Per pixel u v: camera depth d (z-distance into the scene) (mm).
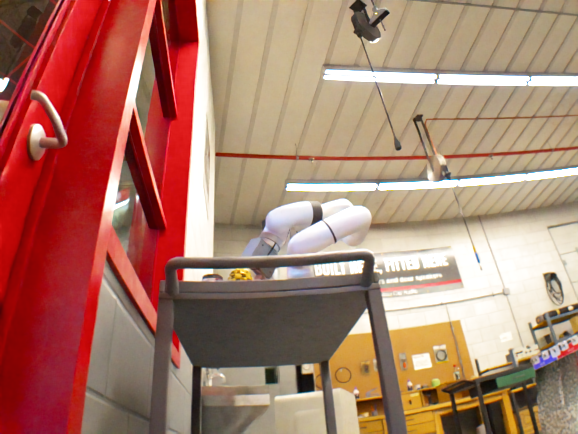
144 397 837
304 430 1756
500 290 5337
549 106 4940
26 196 672
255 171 5349
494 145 5318
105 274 702
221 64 4314
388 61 4339
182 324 893
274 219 1281
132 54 1027
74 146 806
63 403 433
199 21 3052
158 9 1896
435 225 6308
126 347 763
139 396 797
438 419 3419
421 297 5303
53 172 752
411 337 4795
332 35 4143
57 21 895
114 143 815
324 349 1093
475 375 4298
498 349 4574
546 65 4509
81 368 495
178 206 1858
